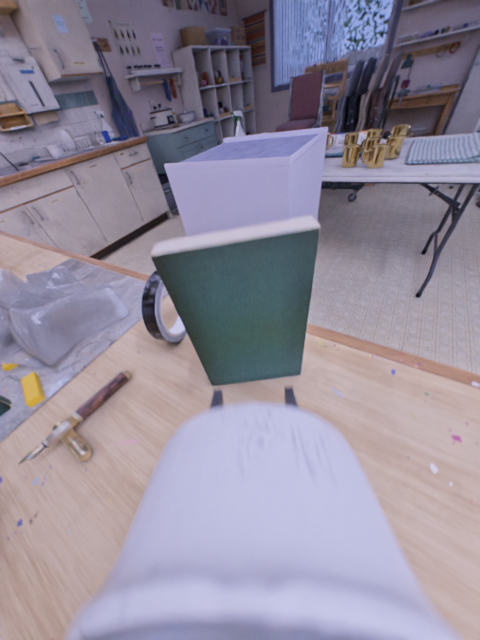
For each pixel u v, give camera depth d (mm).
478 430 202
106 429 253
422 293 1431
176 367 299
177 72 3006
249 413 76
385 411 224
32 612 164
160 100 3075
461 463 188
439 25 2879
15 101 1997
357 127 2221
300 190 871
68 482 221
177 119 3191
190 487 57
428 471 187
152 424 249
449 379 237
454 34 2868
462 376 237
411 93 3087
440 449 197
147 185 2672
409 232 2009
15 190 1764
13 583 176
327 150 1527
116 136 2755
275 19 3604
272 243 141
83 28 2000
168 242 150
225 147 1101
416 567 153
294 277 161
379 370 255
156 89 2989
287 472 57
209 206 961
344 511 51
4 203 1735
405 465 192
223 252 143
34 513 207
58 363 331
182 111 3401
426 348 1198
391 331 1305
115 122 2655
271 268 154
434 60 3069
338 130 2292
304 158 816
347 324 1387
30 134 2134
